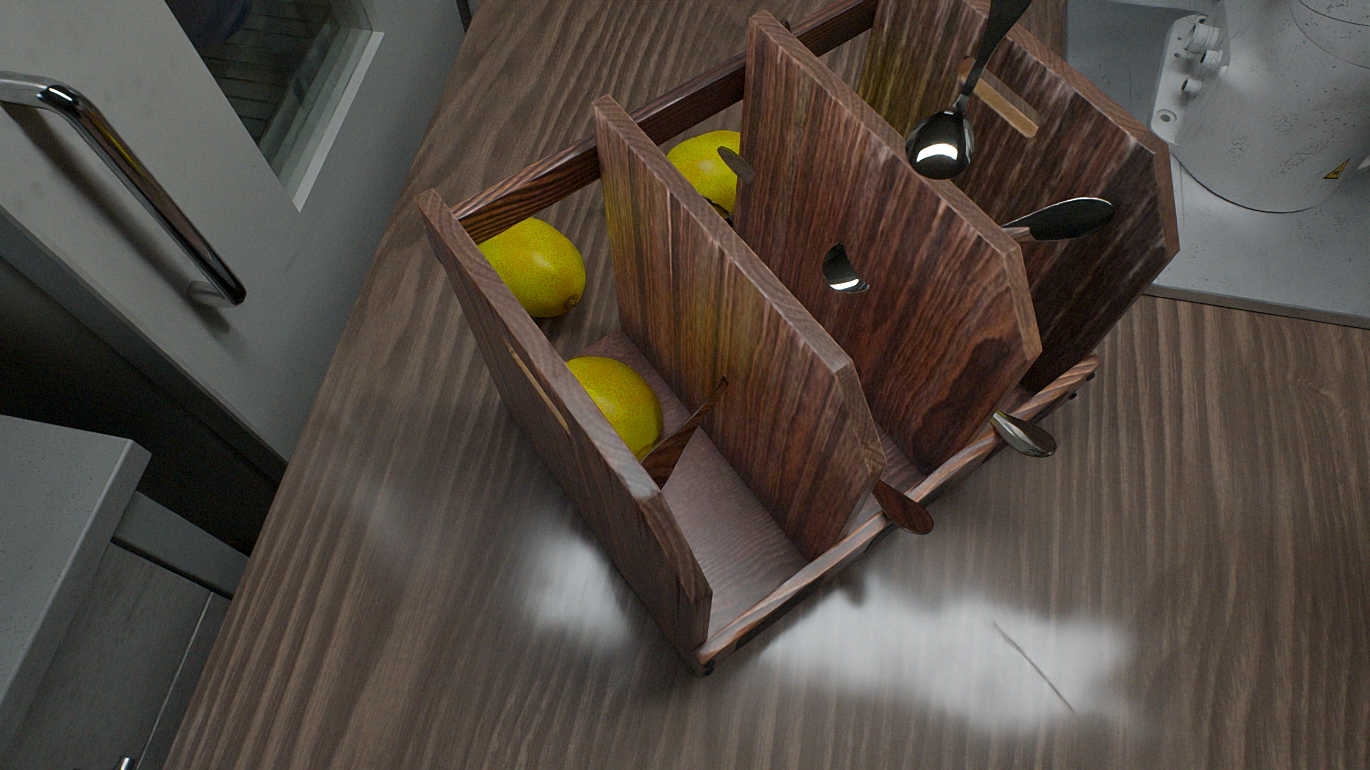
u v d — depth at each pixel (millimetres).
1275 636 607
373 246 1002
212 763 577
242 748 581
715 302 491
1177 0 879
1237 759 574
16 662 584
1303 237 731
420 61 1039
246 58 1203
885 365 604
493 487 659
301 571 632
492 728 585
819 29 563
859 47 850
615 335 701
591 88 830
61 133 556
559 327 718
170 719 814
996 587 623
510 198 504
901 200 483
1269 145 702
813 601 620
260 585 628
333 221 905
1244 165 723
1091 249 539
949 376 542
